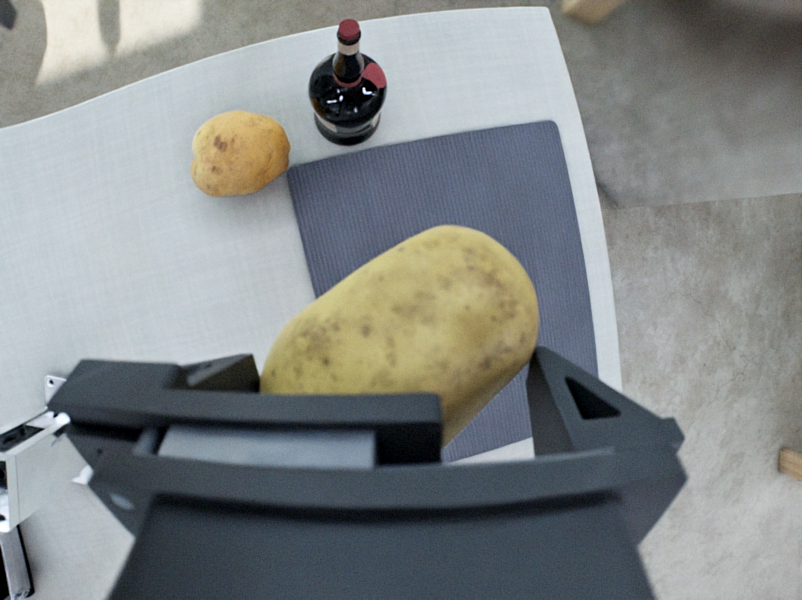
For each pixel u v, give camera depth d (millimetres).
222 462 66
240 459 67
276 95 366
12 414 365
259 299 389
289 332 117
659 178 966
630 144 953
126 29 1000
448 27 377
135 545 52
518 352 114
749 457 1537
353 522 58
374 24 368
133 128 350
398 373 102
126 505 62
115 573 404
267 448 69
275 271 388
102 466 60
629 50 692
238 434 72
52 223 349
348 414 73
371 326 108
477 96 390
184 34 1031
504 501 57
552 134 400
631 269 1307
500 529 56
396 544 55
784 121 543
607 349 443
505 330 109
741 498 1571
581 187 416
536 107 399
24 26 958
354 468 66
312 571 51
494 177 398
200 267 378
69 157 343
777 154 597
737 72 543
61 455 315
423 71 380
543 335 426
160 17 1011
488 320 107
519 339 113
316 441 71
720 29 510
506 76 391
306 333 112
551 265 417
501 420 432
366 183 384
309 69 367
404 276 110
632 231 1290
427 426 72
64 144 340
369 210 387
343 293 117
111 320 371
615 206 1271
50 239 350
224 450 68
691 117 706
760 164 644
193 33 1035
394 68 377
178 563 50
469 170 394
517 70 391
